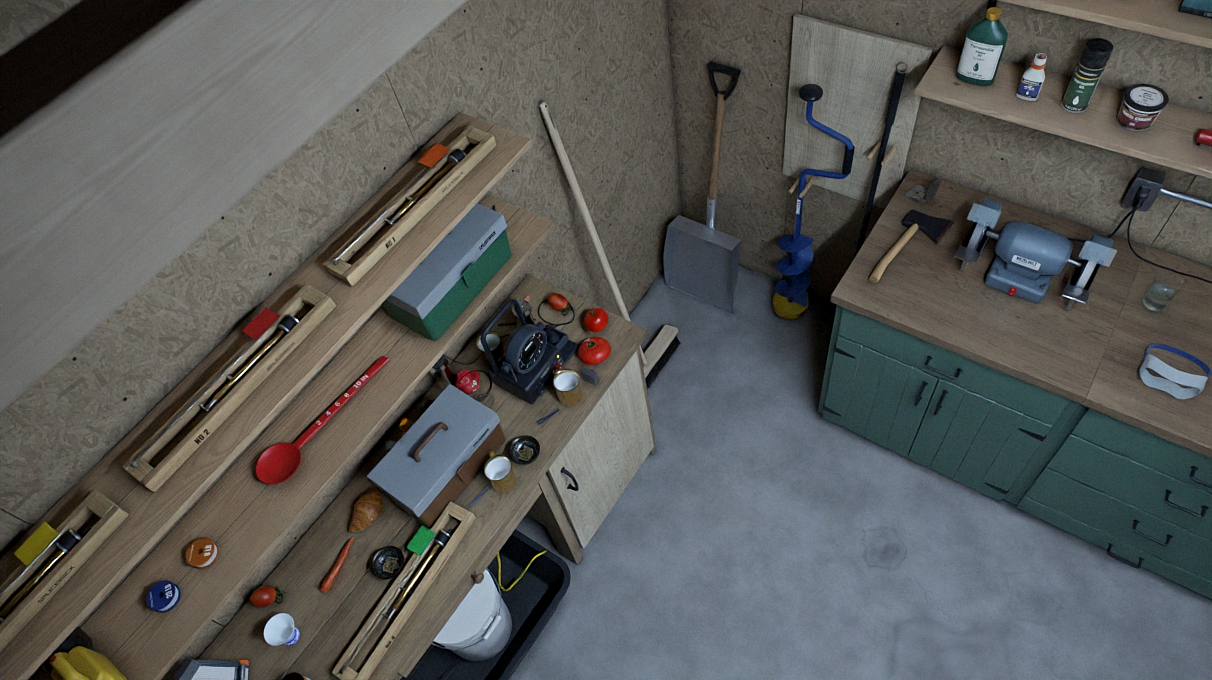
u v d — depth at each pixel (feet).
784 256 11.717
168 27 1.694
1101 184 7.957
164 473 5.350
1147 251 8.107
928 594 9.372
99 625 5.987
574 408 8.179
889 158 9.172
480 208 7.183
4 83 1.637
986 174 8.654
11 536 5.243
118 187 1.744
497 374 8.178
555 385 8.114
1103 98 7.123
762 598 9.605
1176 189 7.546
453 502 7.732
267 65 1.926
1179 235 7.877
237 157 1.960
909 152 9.029
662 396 11.374
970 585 9.364
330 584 7.388
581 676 9.379
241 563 6.120
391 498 7.541
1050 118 7.071
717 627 9.485
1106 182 7.910
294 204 6.087
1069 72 7.311
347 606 7.313
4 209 1.571
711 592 9.727
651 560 10.052
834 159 9.666
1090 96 6.937
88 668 5.483
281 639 7.123
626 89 9.479
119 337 5.319
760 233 11.641
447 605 7.305
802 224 10.971
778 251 11.711
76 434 5.341
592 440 8.666
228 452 5.454
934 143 8.744
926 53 7.925
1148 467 7.620
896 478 10.224
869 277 8.331
